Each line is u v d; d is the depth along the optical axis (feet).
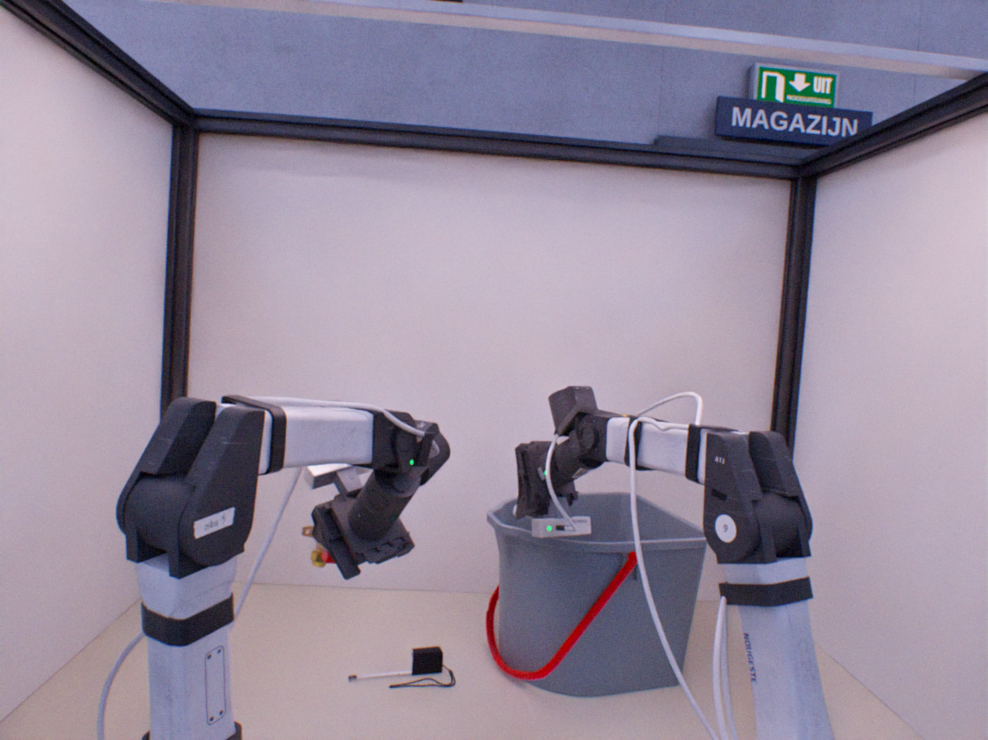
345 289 4.509
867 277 3.911
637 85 7.783
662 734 3.133
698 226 4.634
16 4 2.616
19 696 2.988
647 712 3.313
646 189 4.598
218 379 4.490
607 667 3.428
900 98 7.998
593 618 3.318
